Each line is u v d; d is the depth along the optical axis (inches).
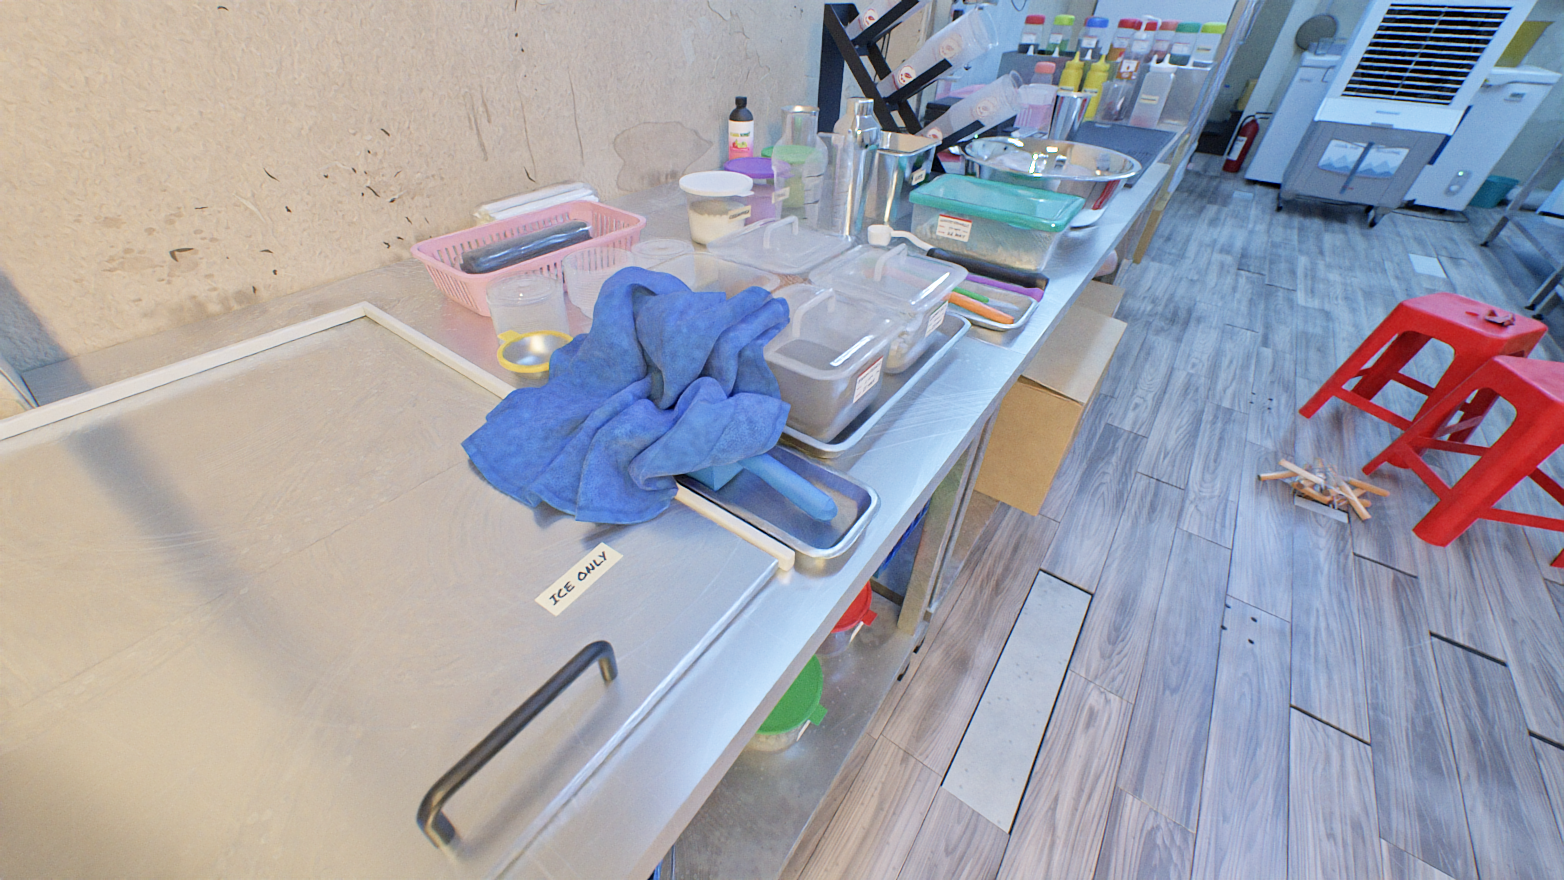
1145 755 44.71
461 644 16.63
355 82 34.55
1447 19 135.65
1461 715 47.76
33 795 13.38
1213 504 66.84
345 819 13.14
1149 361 92.34
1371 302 112.12
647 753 14.99
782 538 19.96
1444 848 40.26
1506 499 68.60
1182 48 86.58
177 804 13.30
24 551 19.66
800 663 18.01
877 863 38.84
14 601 18.12
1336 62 156.35
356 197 36.77
